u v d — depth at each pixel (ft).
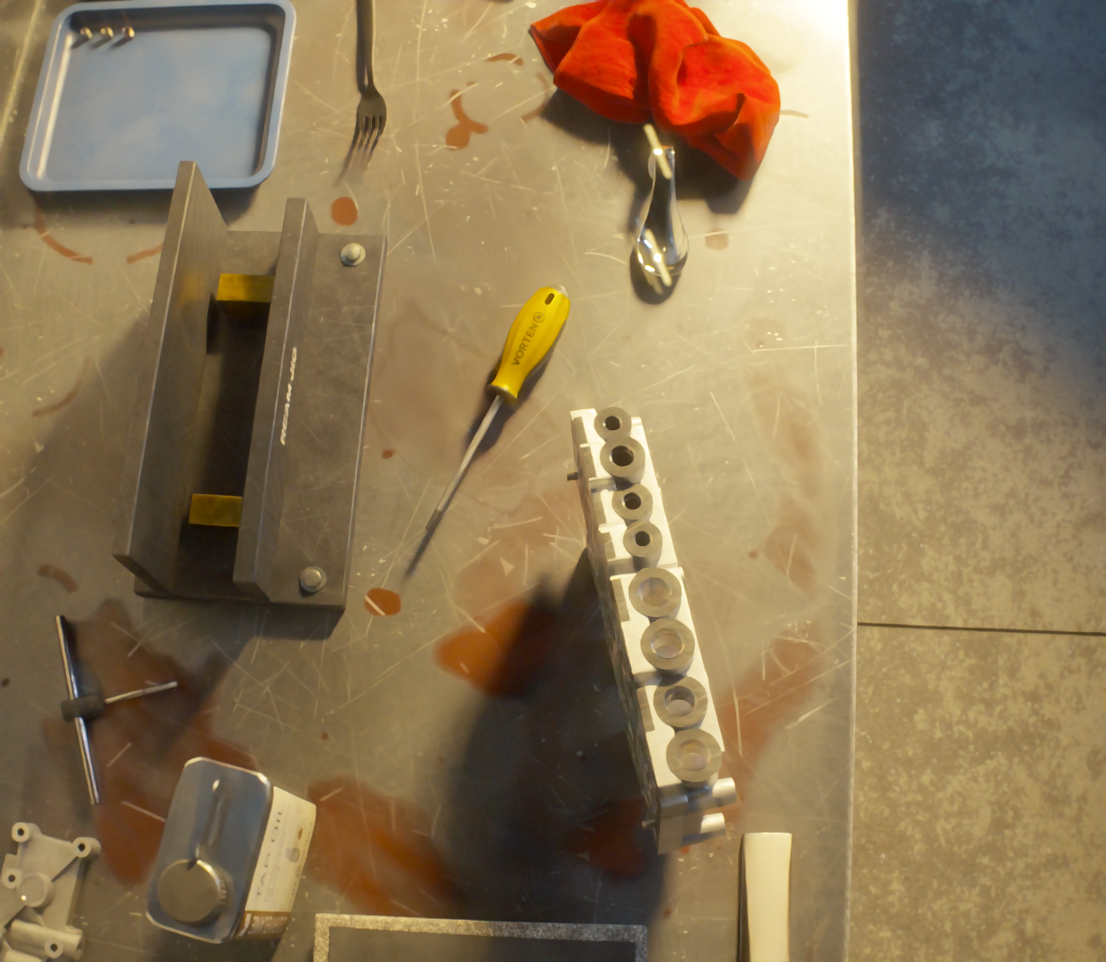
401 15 4.025
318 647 3.458
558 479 3.596
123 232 3.802
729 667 3.454
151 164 3.854
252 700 3.415
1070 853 6.109
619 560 2.941
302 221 3.540
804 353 3.707
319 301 3.686
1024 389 6.790
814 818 3.343
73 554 3.521
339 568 3.469
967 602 6.463
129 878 3.275
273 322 3.454
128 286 3.752
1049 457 6.684
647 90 3.857
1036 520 6.587
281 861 3.015
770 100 3.804
